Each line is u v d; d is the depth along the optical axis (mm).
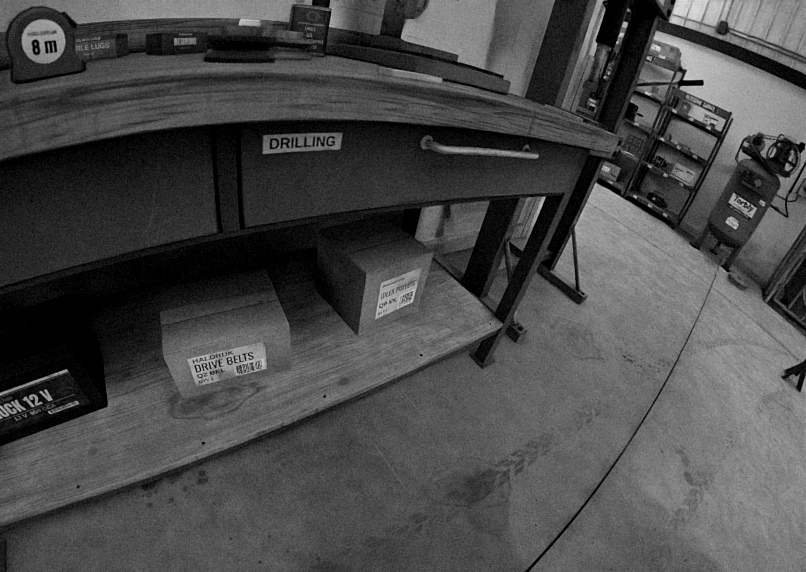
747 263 3473
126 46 425
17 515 334
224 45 291
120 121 203
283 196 398
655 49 3324
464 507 838
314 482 808
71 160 215
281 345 749
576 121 636
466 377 1217
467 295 1227
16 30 146
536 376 1290
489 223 1378
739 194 2894
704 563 721
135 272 903
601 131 683
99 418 556
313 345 895
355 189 459
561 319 1631
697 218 3929
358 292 879
